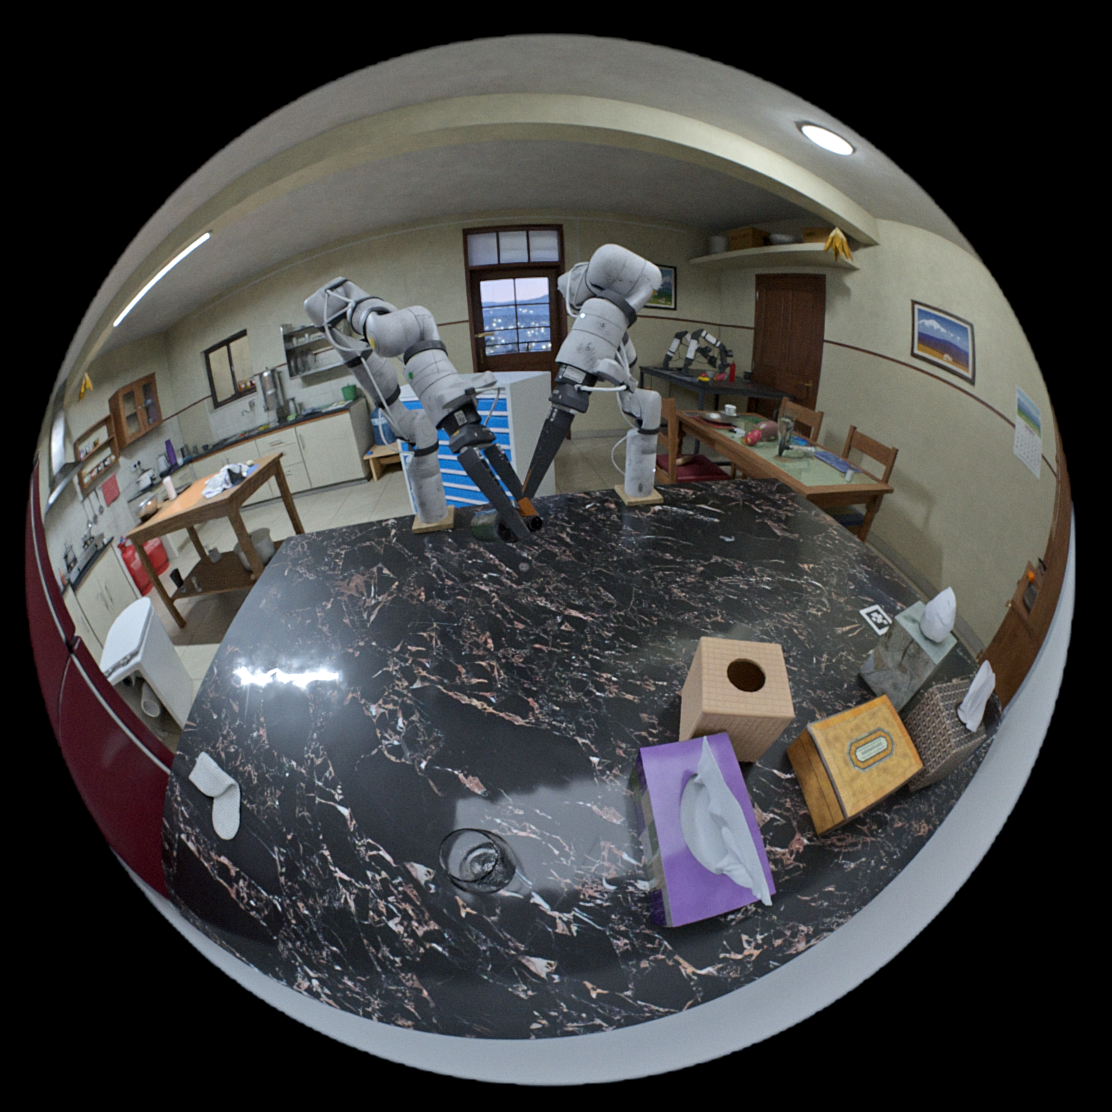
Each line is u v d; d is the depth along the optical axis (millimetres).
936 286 780
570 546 950
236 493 1432
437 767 480
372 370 698
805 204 1104
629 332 3556
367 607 783
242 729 487
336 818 390
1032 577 426
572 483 3146
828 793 328
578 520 1058
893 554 1983
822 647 608
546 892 327
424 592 822
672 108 643
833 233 1191
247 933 155
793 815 360
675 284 3238
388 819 402
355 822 390
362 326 452
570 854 371
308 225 1713
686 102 536
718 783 295
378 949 230
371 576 880
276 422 3084
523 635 705
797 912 231
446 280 2931
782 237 1766
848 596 720
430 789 449
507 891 328
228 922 150
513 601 787
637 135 854
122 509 1920
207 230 625
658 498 1121
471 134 832
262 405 3154
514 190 2077
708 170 1375
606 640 684
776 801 386
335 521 2847
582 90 578
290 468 3171
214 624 1783
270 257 2017
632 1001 178
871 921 115
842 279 1675
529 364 3800
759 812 380
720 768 367
